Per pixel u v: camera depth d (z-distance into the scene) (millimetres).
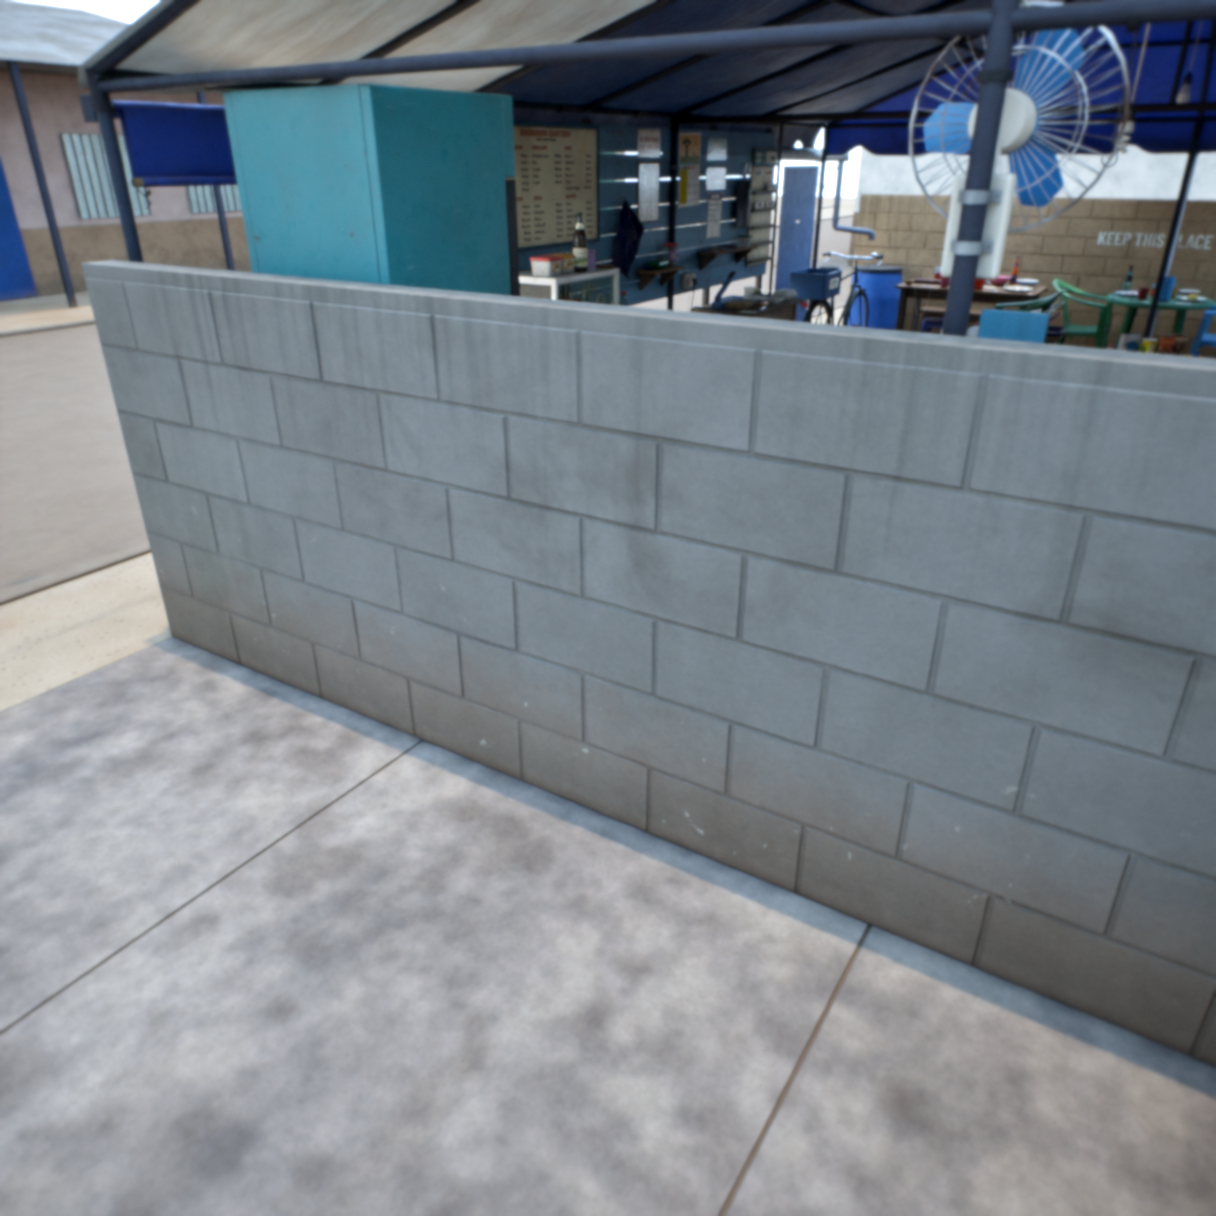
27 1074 1966
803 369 1889
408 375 2497
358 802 2797
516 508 2464
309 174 2675
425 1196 1734
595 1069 1975
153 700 3327
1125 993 2024
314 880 2494
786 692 2214
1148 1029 2027
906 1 4564
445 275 2847
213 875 2513
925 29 1670
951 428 1773
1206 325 7381
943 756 2049
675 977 2197
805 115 5438
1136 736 1803
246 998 2144
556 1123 1864
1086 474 1674
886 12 4743
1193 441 1564
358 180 2584
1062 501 1714
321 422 2763
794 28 1790
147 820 2722
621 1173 1772
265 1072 1970
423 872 2522
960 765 2035
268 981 2188
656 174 5864
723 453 2066
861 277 9007
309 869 2533
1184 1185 1750
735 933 2321
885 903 2290
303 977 2199
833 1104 1901
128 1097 1918
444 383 2437
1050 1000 2135
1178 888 1871
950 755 2039
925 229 8998
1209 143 6635
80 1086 1941
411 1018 2093
